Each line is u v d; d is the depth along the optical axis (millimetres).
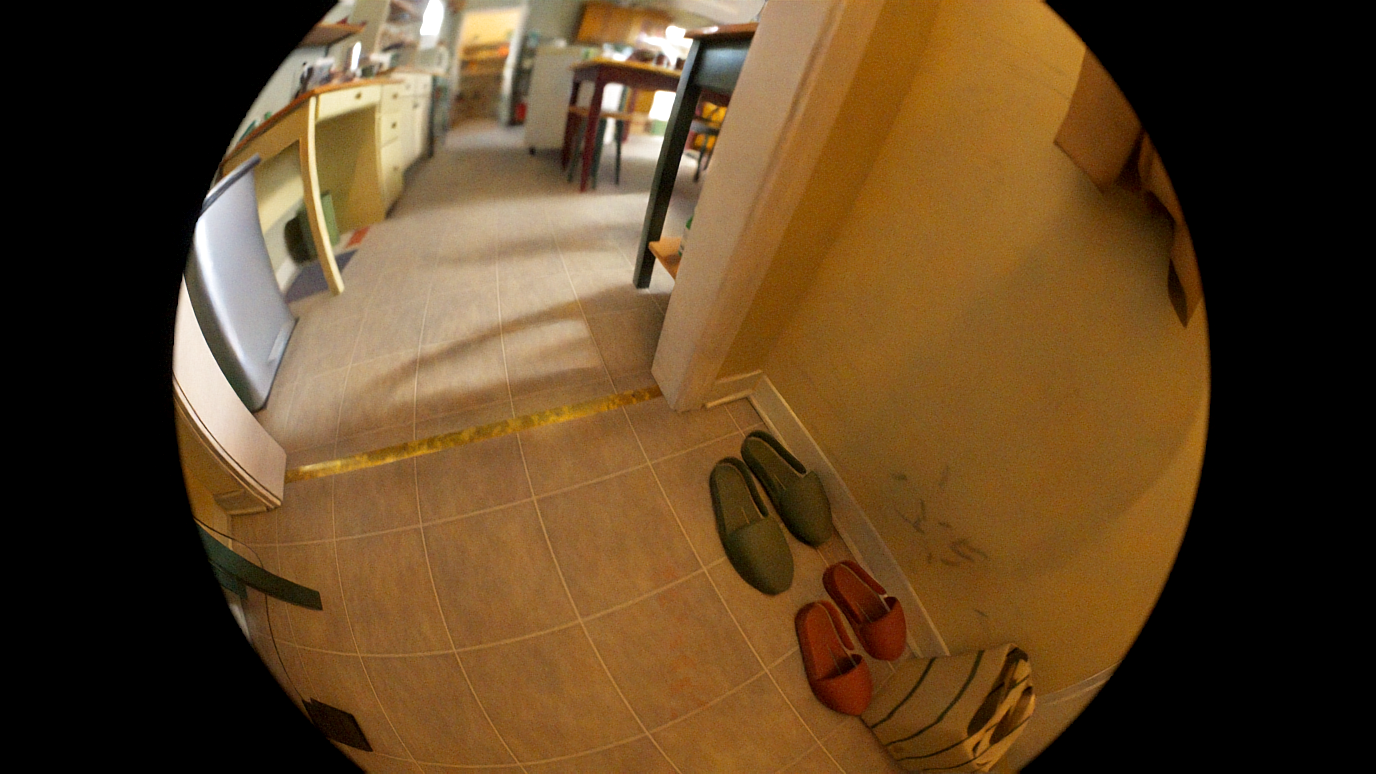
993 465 321
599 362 740
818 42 199
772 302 565
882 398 489
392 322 626
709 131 1850
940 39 170
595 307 869
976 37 117
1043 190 176
